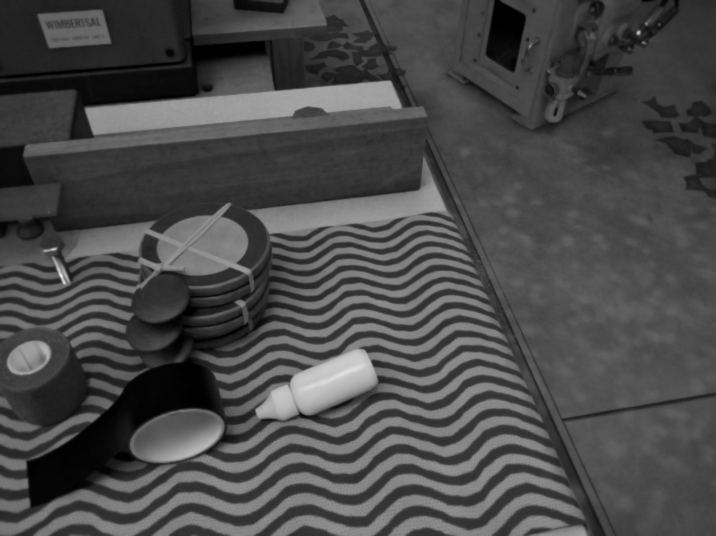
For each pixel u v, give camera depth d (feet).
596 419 4.943
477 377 1.717
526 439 1.590
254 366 1.740
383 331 1.828
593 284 5.869
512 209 6.534
